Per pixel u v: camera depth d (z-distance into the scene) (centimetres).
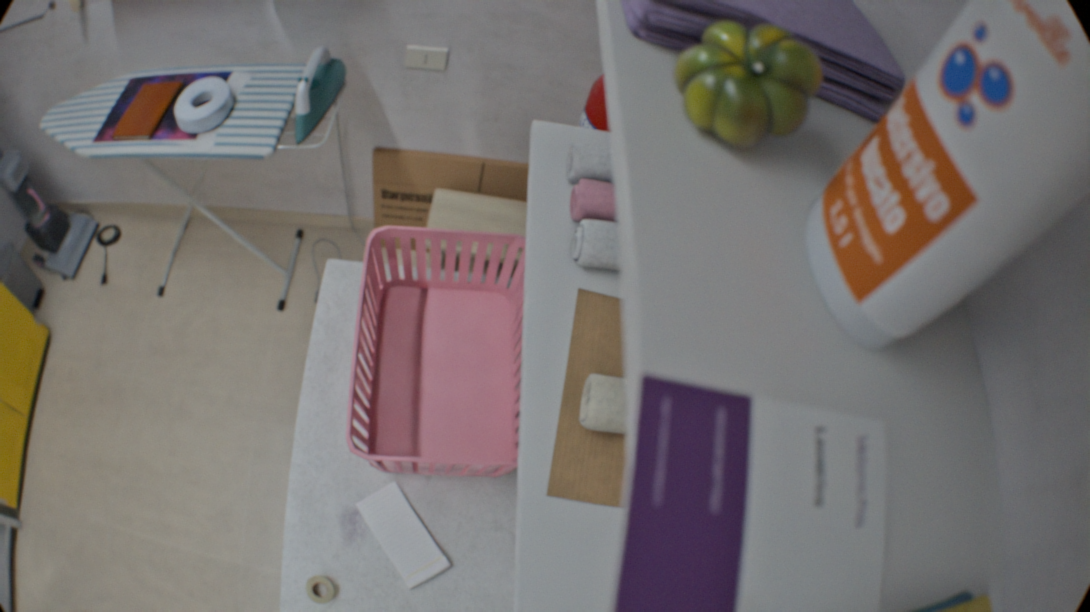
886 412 26.4
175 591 141.3
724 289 27.6
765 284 28.3
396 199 194.9
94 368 167.0
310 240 212.0
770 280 28.5
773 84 28.1
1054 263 23.2
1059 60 10.9
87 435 155.0
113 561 137.9
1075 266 21.2
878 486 23.7
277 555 158.1
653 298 26.4
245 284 198.0
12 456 127.9
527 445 55.7
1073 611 15.3
